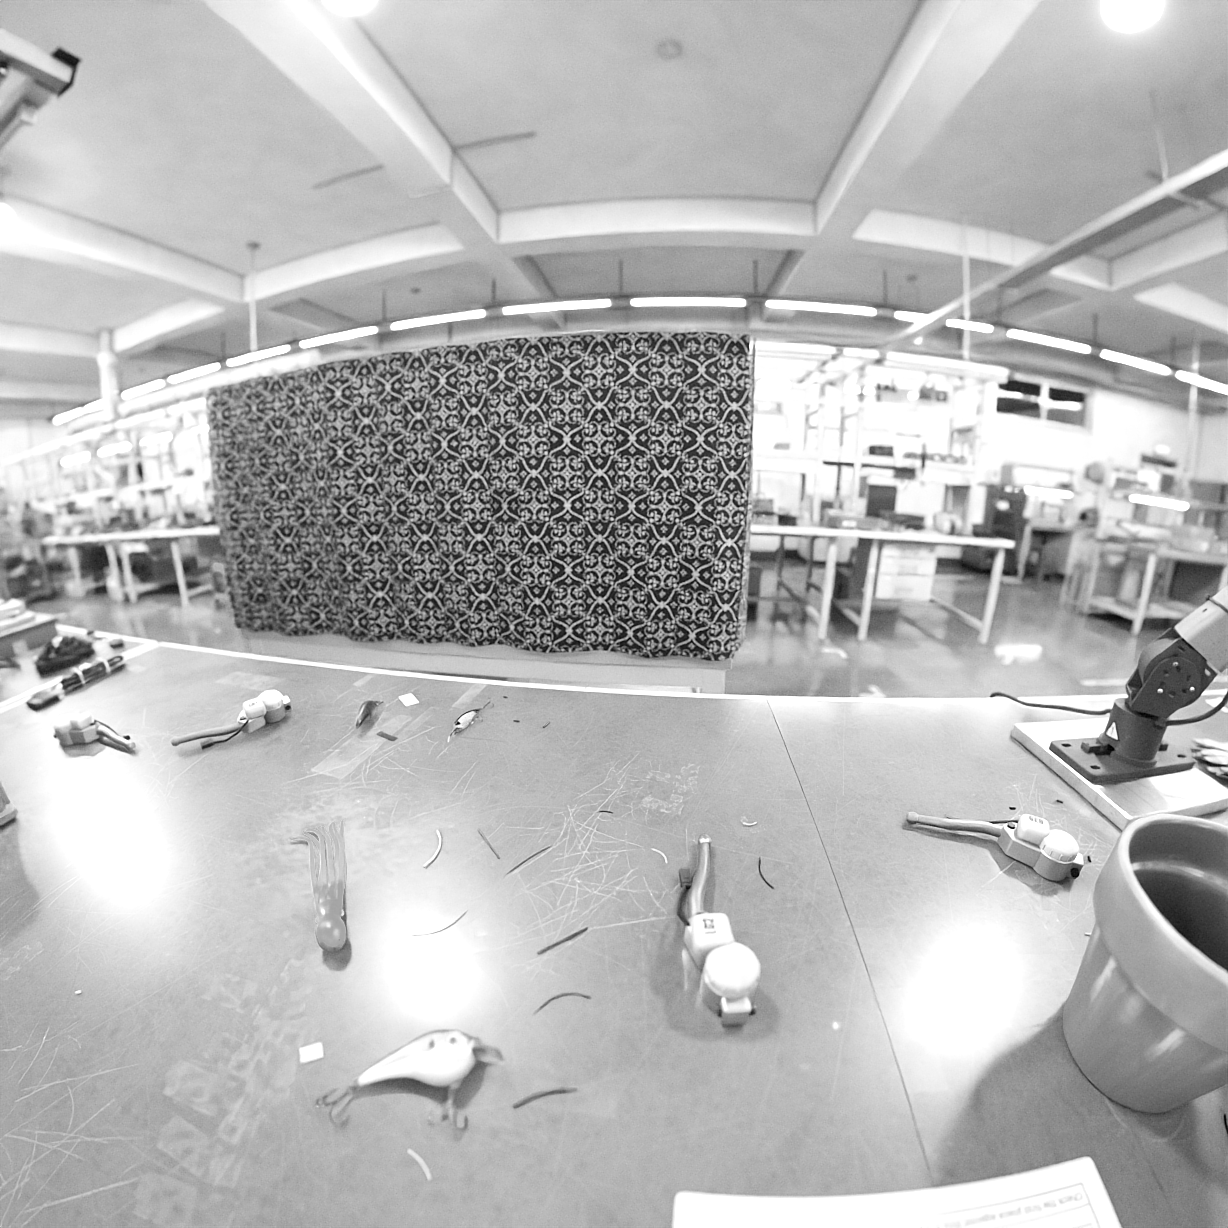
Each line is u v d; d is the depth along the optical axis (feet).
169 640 9.580
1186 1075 0.280
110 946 0.656
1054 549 16.785
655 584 2.950
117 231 7.473
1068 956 0.673
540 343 2.659
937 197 8.396
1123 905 0.449
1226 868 0.460
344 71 4.530
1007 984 0.660
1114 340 13.520
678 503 2.843
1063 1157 0.335
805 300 13.695
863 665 8.731
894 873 1.013
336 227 10.401
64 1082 0.368
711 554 2.848
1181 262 6.270
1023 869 0.938
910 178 7.944
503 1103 0.557
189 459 23.753
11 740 1.258
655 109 6.923
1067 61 3.572
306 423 2.962
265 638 3.579
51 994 0.499
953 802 1.243
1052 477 17.804
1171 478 16.483
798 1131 0.496
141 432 12.403
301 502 3.154
